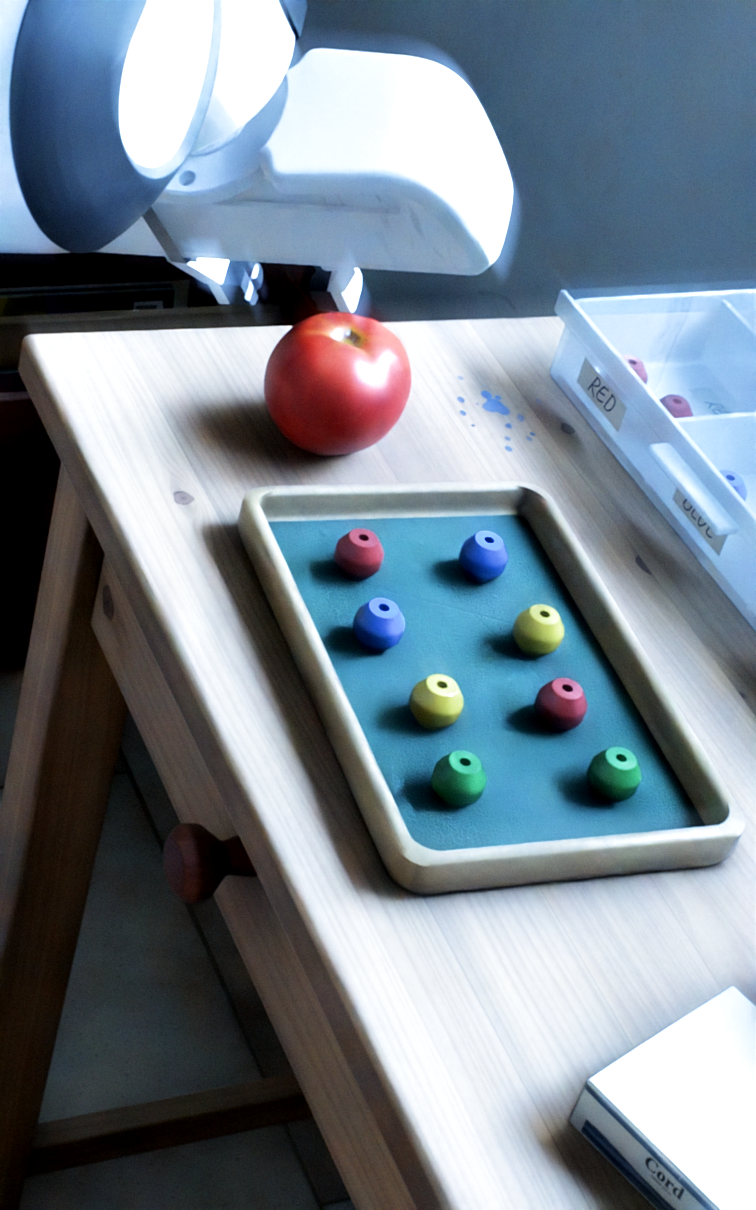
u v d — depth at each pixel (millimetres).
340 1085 800
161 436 932
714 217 1574
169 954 1665
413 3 1953
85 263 1854
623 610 913
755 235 1532
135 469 910
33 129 582
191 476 915
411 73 754
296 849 763
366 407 911
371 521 907
